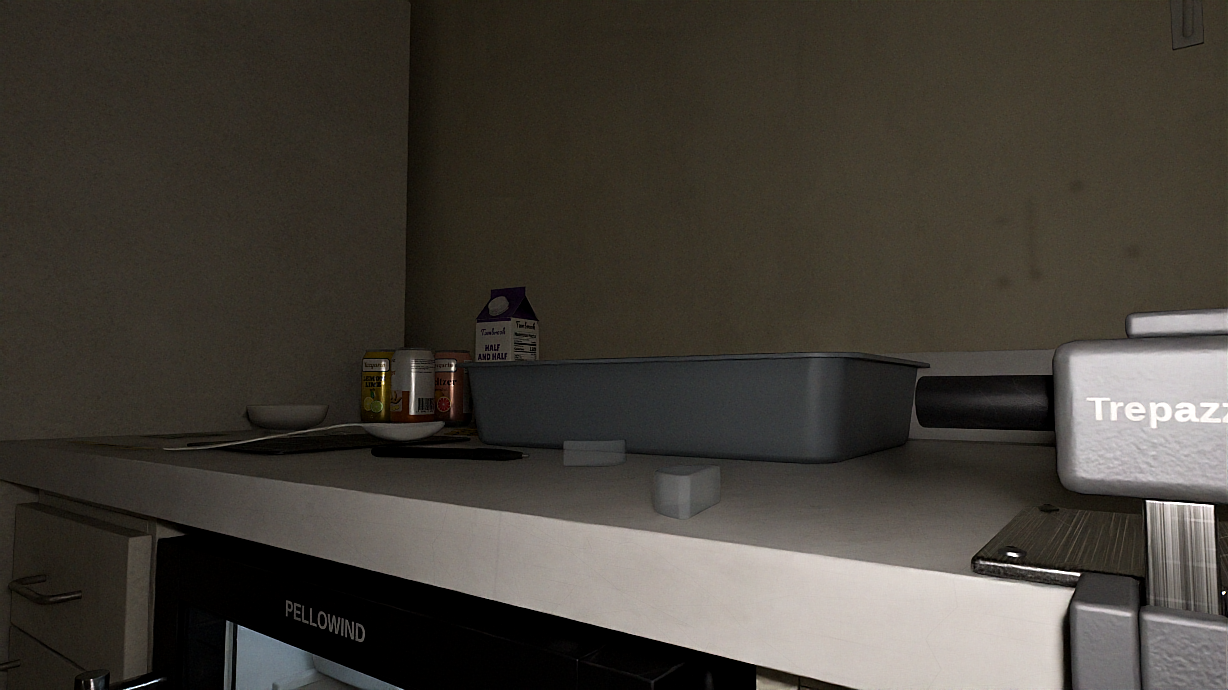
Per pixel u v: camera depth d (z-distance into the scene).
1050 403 0.198
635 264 1.080
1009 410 0.204
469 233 1.303
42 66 0.893
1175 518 0.168
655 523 0.303
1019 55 0.787
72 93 0.917
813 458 0.548
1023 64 0.784
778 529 0.290
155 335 0.984
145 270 0.977
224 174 1.067
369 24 1.280
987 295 0.794
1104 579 0.190
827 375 0.540
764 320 0.951
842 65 0.905
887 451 0.672
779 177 0.948
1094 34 0.747
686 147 1.037
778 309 0.940
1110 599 0.172
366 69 1.271
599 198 1.128
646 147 1.079
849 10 0.903
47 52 0.898
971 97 0.814
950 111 0.826
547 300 1.182
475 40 1.320
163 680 0.580
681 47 1.051
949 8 0.833
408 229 1.409
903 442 0.727
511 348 1.060
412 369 1.076
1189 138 0.696
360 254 1.248
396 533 0.379
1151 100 0.715
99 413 0.928
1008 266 0.783
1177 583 0.167
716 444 0.590
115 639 0.633
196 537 0.615
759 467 0.529
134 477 0.581
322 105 1.200
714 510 0.337
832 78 0.912
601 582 0.298
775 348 0.940
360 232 1.249
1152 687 0.161
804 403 0.546
